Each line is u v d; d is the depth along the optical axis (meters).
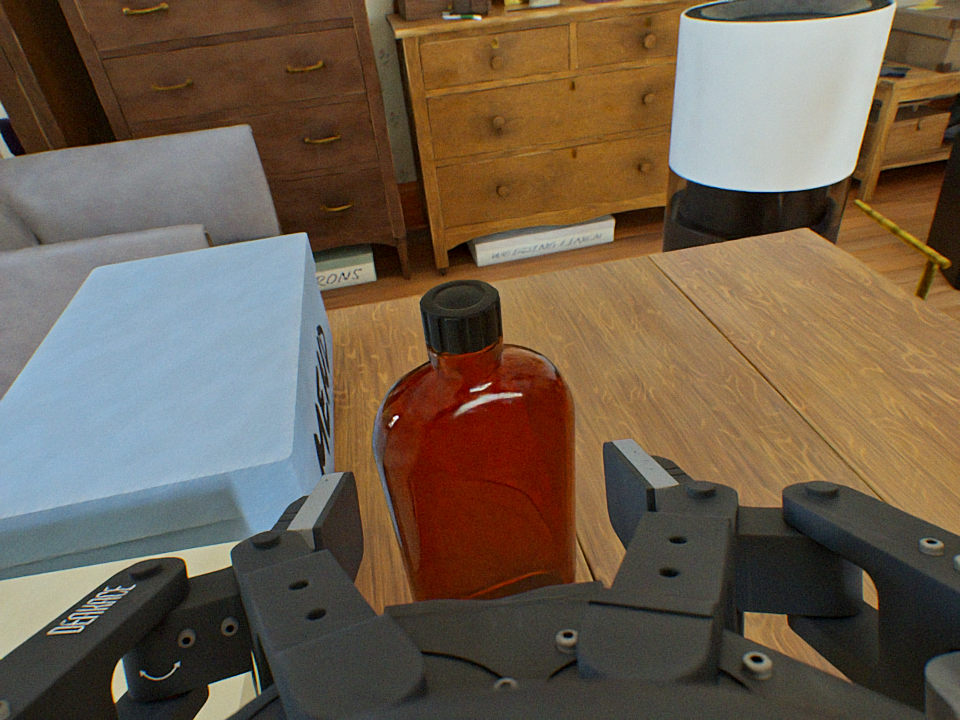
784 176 0.766
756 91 0.723
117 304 0.485
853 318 0.575
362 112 1.990
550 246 2.408
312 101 1.945
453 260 2.452
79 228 1.457
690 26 0.757
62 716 0.076
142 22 1.752
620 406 0.505
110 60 1.788
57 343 0.444
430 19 1.984
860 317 0.575
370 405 0.537
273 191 2.076
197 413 0.361
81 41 1.747
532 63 1.974
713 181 0.807
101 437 0.351
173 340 0.432
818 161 0.757
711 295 0.631
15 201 1.445
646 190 2.291
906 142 2.550
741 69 0.720
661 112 2.139
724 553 0.078
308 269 0.533
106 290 0.508
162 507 0.324
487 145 2.092
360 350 0.610
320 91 1.934
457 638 0.077
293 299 0.464
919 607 0.079
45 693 0.074
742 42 0.705
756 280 0.647
